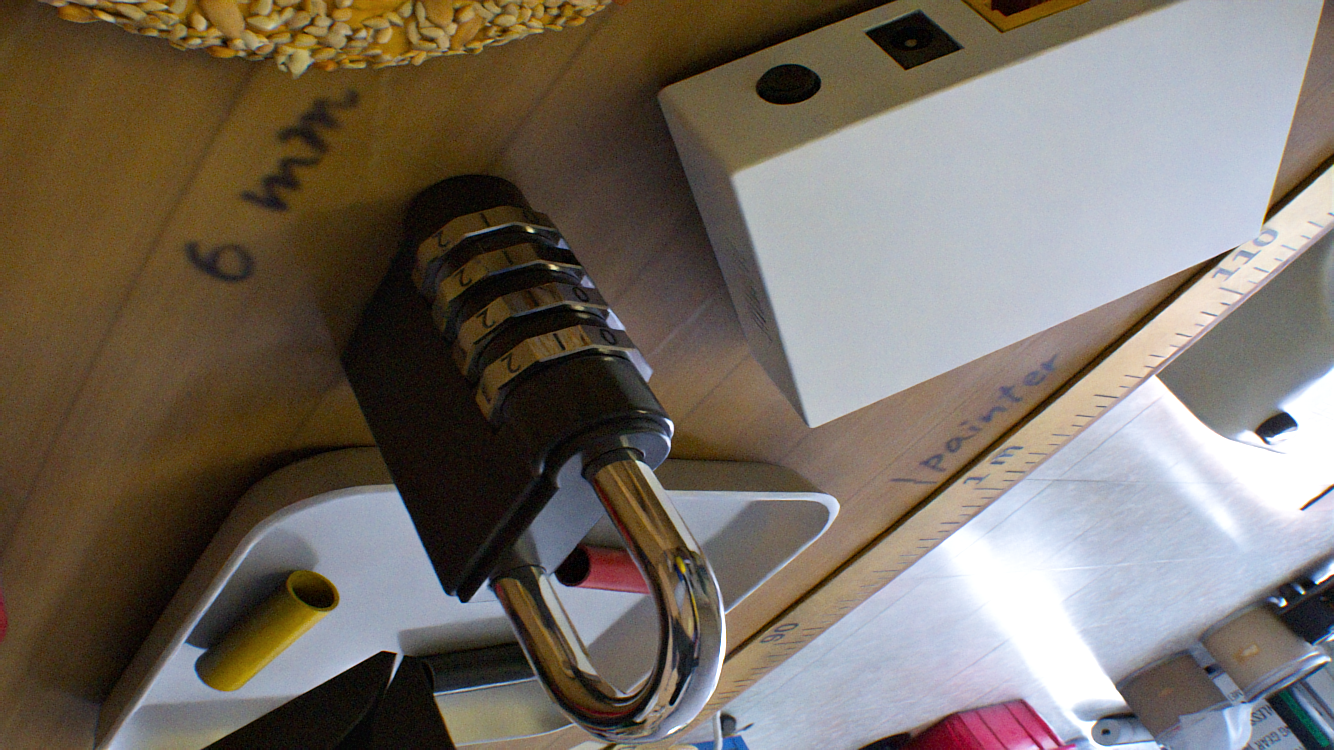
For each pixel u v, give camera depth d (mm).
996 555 3164
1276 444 2057
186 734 306
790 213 189
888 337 231
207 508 242
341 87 171
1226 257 316
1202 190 231
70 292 182
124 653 276
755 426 298
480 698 363
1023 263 228
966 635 3694
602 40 182
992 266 224
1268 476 3584
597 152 202
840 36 189
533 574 182
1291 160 291
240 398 218
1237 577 4564
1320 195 308
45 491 218
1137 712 5332
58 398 200
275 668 301
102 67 153
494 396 169
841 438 321
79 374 197
